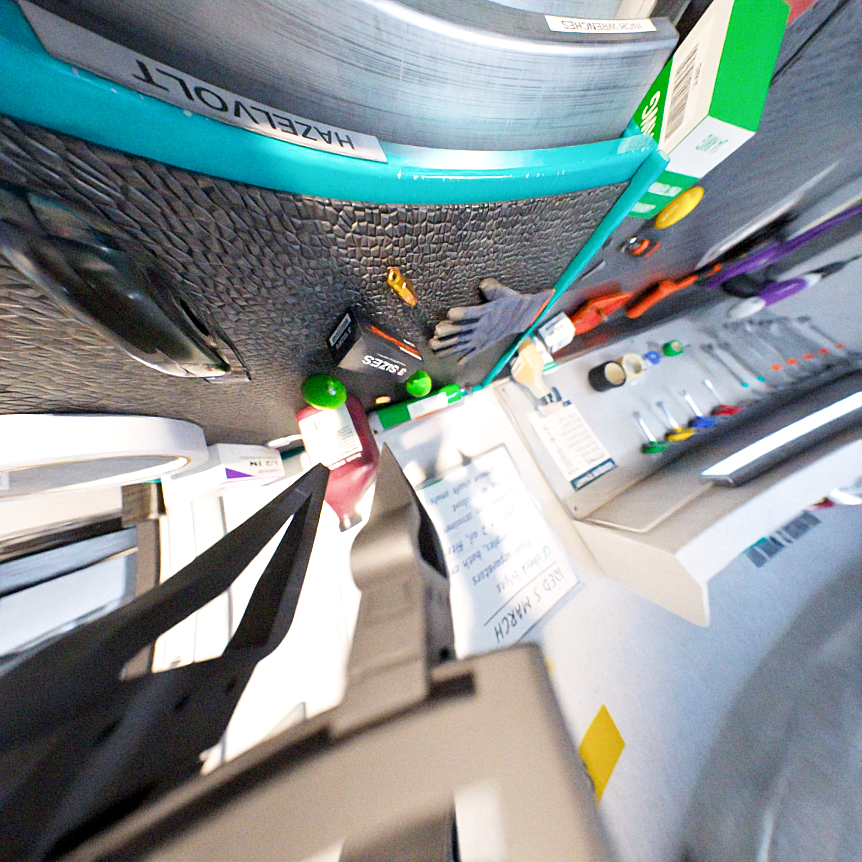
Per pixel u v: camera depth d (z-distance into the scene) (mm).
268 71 134
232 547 80
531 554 514
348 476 305
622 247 459
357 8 133
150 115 117
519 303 304
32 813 55
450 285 240
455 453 571
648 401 776
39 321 162
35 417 215
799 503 473
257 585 95
